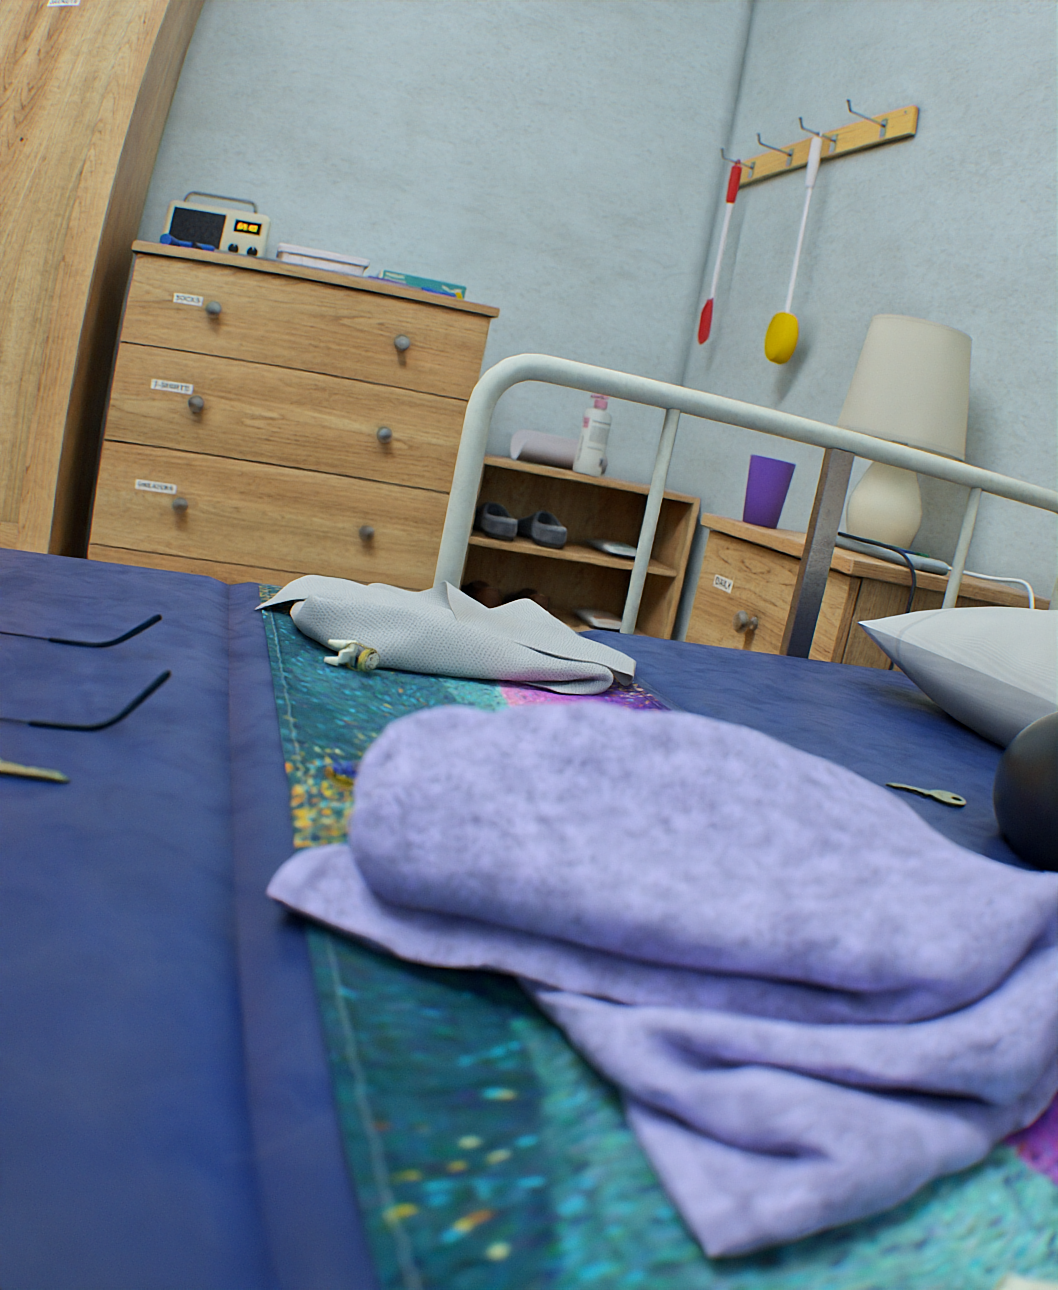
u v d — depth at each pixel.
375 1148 0.199
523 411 2.671
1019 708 0.686
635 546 2.805
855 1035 0.225
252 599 0.730
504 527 2.395
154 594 0.680
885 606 1.296
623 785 0.293
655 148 2.599
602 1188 0.199
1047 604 1.372
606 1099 0.234
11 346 1.726
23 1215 0.145
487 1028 0.256
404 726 0.299
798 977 0.243
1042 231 1.482
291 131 2.316
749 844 0.283
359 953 0.281
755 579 1.495
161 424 1.977
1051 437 1.454
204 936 0.275
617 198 2.604
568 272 2.615
